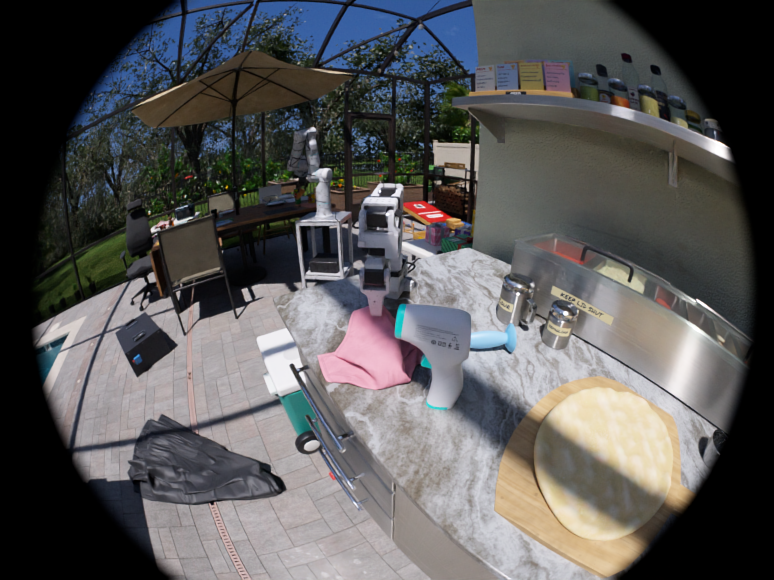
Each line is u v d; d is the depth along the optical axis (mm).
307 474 1045
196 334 1937
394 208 420
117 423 898
